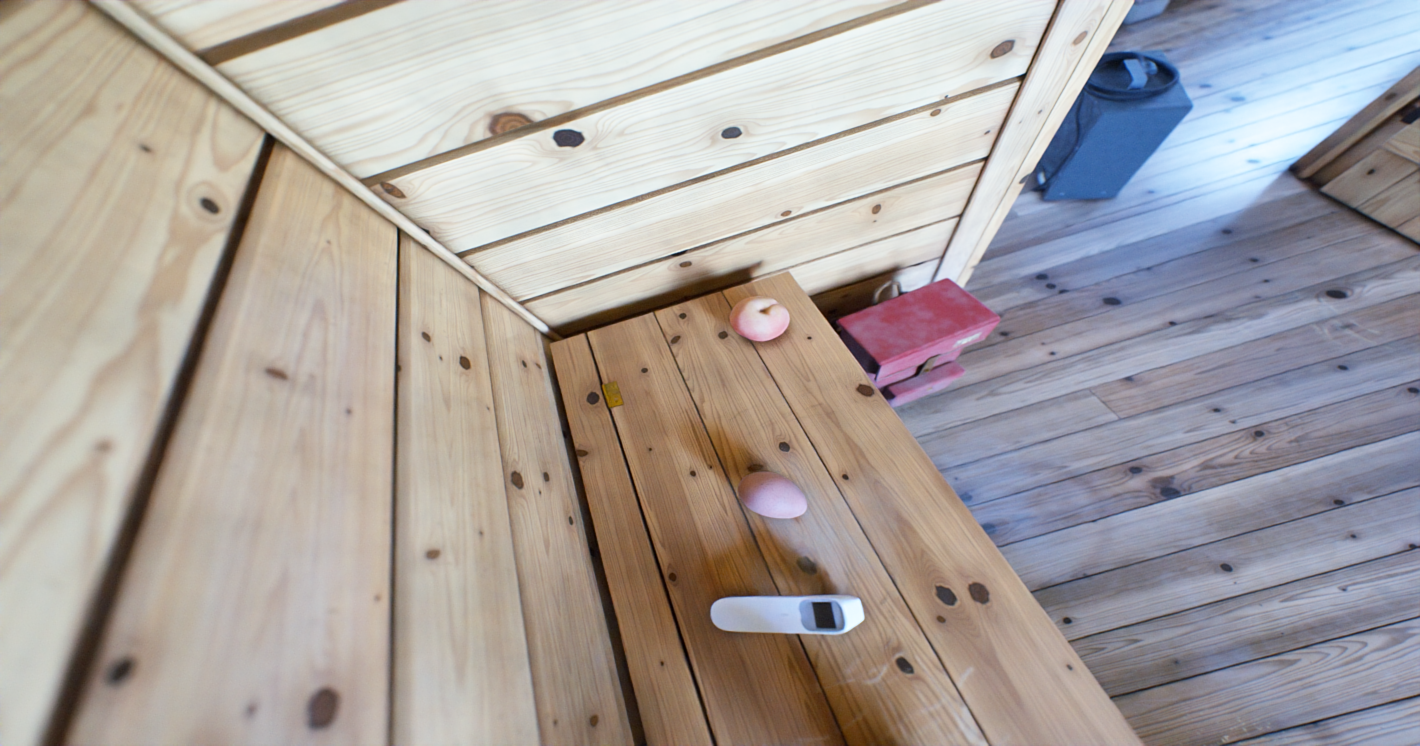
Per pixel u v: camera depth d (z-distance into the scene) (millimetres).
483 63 396
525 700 349
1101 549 810
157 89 313
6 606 156
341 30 351
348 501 293
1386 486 781
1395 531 747
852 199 700
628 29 401
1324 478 803
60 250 219
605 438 628
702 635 480
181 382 252
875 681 432
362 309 394
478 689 315
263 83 369
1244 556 767
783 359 641
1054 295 1098
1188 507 819
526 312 723
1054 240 1181
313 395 308
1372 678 665
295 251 356
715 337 684
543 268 654
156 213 270
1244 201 1134
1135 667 720
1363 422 837
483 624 347
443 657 302
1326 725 650
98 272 229
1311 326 944
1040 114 616
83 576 176
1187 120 1313
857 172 641
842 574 485
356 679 246
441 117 428
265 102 381
